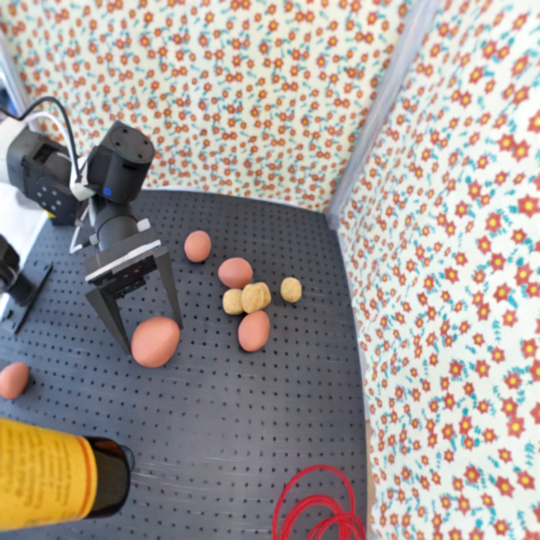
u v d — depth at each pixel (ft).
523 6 0.304
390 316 1.270
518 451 0.445
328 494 1.224
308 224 2.044
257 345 1.417
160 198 2.045
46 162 0.700
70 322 1.528
